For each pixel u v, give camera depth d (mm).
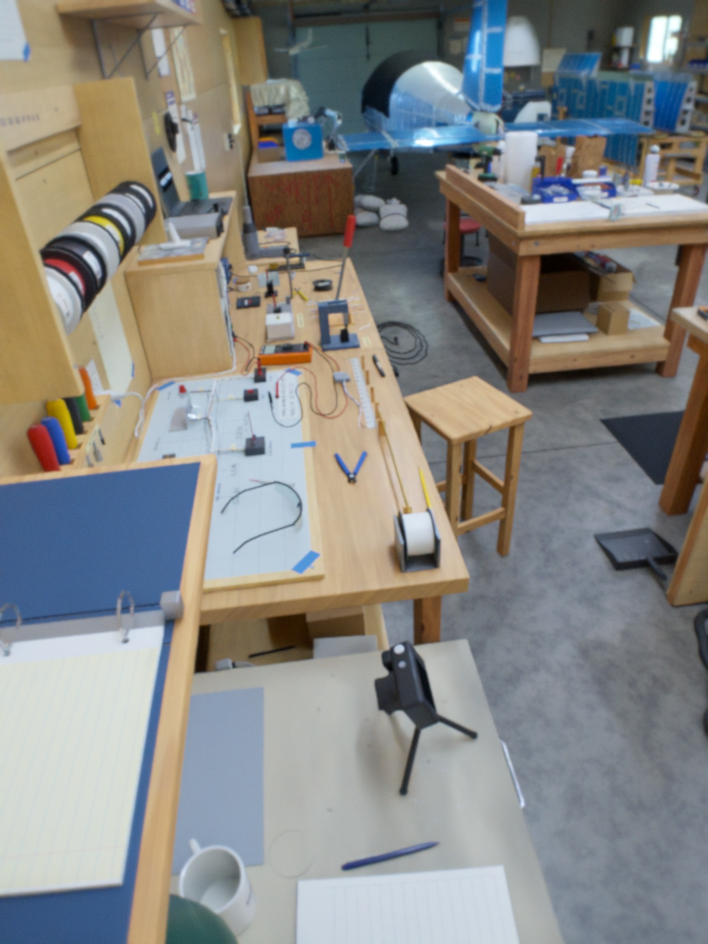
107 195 1237
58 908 366
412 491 1265
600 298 3900
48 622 566
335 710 1028
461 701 1027
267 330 1926
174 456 1394
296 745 980
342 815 883
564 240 2927
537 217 3002
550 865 1469
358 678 1078
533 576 2280
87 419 1116
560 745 1728
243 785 926
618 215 2929
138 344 1681
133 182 1378
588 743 1726
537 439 3039
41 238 1092
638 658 1950
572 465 2841
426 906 767
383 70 6971
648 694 1840
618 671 1916
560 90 9028
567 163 3404
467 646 1120
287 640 1767
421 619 1156
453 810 879
